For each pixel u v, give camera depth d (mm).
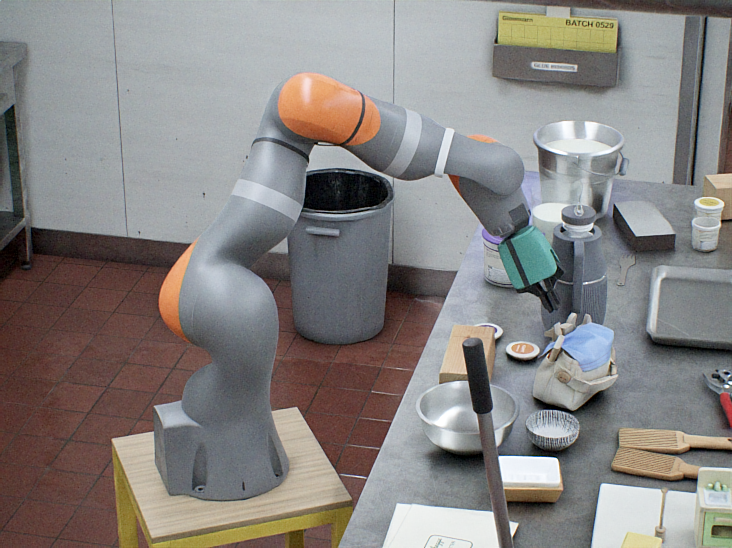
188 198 6032
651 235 4258
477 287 4100
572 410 3589
